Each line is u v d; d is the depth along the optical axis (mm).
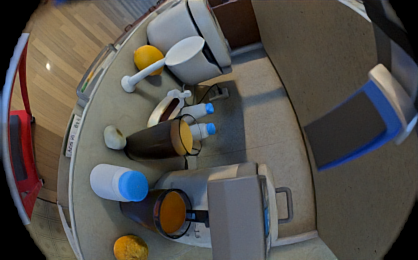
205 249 377
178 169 377
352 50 80
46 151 319
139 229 186
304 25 165
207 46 364
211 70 434
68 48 457
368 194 74
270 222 149
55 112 422
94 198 132
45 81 310
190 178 248
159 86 376
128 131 244
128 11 1090
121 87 240
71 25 397
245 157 478
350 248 61
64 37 376
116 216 155
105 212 139
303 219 304
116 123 218
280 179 398
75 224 76
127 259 105
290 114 468
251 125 517
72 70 544
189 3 250
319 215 252
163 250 207
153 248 188
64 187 336
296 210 330
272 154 443
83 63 640
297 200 343
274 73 565
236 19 555
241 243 105
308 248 239
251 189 131
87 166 140
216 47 347
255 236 106
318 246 224
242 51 658
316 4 95
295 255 247
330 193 204
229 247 105
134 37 283
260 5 331
